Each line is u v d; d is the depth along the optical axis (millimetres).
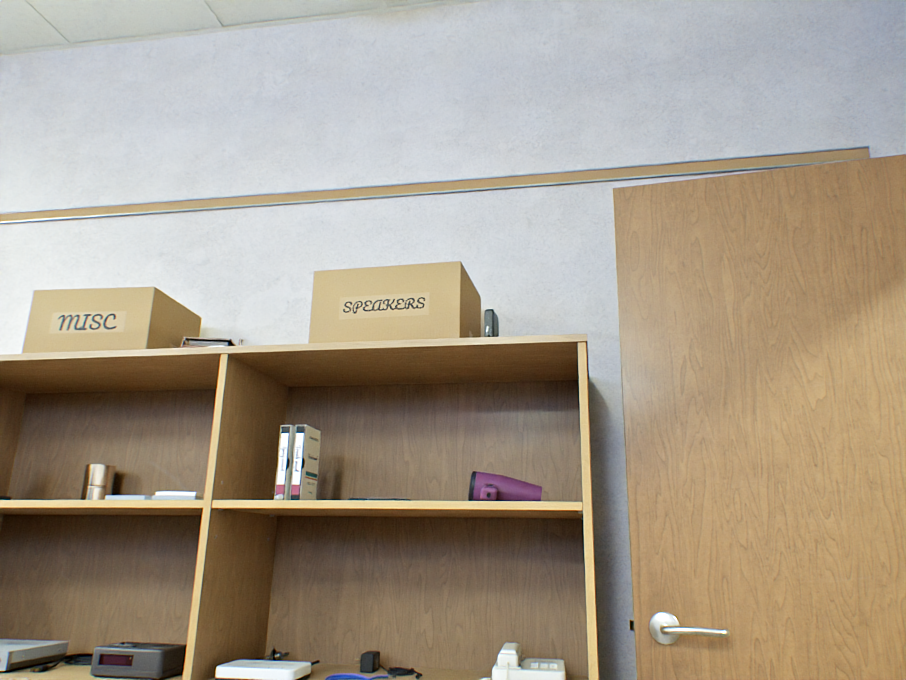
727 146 2180
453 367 1940
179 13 2588
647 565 1661
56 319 2026
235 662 1738
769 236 1792
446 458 2058
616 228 1905
